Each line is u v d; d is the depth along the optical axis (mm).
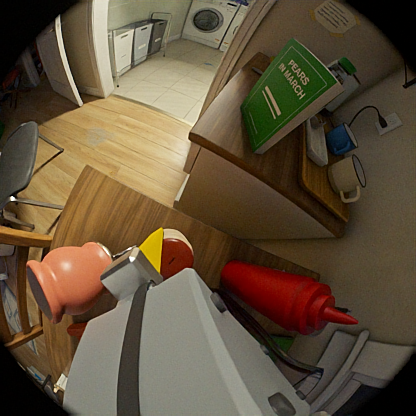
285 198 281
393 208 178
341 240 319
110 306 176
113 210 205
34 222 599
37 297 61
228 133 230
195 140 224
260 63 337
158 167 983
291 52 103
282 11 149
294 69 113
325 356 163
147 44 811
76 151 795
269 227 483
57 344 102
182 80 1178
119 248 199
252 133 230
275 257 278
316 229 341
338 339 168
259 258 267
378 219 220
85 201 191
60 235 166
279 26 231
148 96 1040
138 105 1000
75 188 186
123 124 942
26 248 164
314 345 219
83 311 99
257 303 133
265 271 158
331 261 323
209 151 245
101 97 892
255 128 219
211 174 317
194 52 1343
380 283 156
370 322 128
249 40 351
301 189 262
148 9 433
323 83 88
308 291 93
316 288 91
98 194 200
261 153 240
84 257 125
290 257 488
